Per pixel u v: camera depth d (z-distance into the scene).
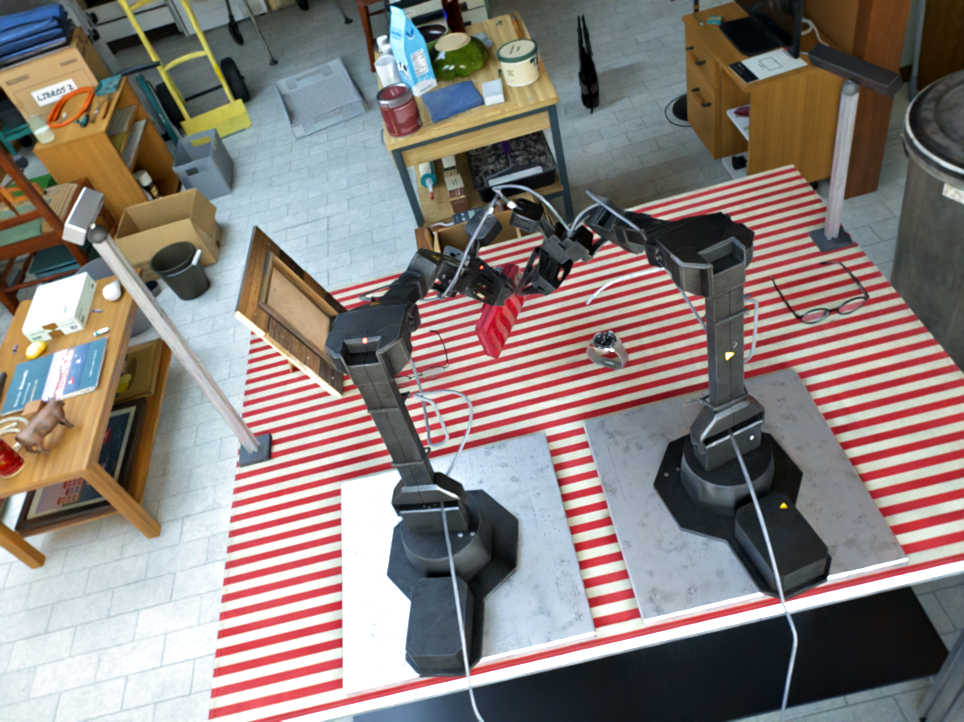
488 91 2.336
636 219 1.061
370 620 1.143
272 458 1.431
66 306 2.590
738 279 0.880
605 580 1.123
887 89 1.183
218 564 2.327
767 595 1.038
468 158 2.639
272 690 1.122
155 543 2.435
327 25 5.083
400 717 1.660
